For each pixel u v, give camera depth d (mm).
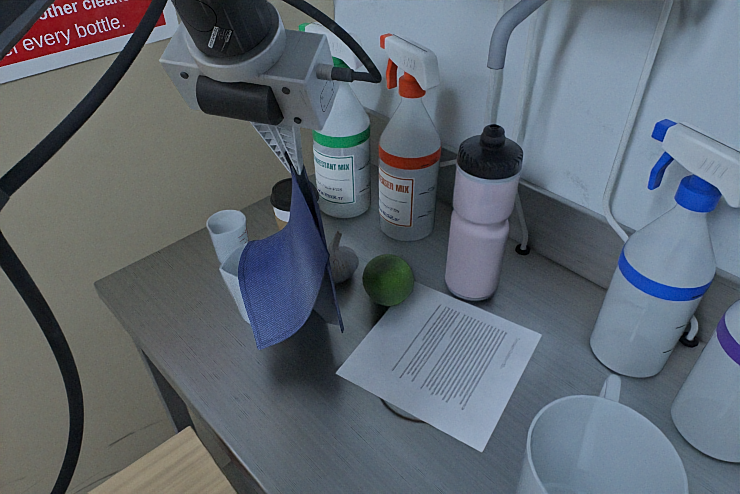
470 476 528
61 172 694
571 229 717
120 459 1013
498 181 584
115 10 649
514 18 484
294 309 588
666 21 506
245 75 368
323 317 676
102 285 741
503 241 653
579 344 652
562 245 740
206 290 731
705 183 480
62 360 229
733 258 595
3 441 819
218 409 589
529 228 769
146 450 1051
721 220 585
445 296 715
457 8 706
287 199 705
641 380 611
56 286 762
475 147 593
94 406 910
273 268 623
